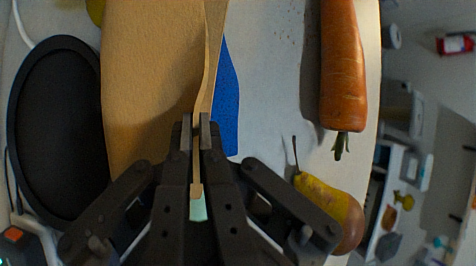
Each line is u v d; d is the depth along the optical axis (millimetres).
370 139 255
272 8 189
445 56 739
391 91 1284
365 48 233
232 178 88
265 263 61
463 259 509
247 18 184
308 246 74
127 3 102
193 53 131
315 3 202
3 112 106
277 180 91
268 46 194
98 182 148
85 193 145
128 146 125
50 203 131
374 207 1124
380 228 1020
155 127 135
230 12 179
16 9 91
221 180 86
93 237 52
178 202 67
